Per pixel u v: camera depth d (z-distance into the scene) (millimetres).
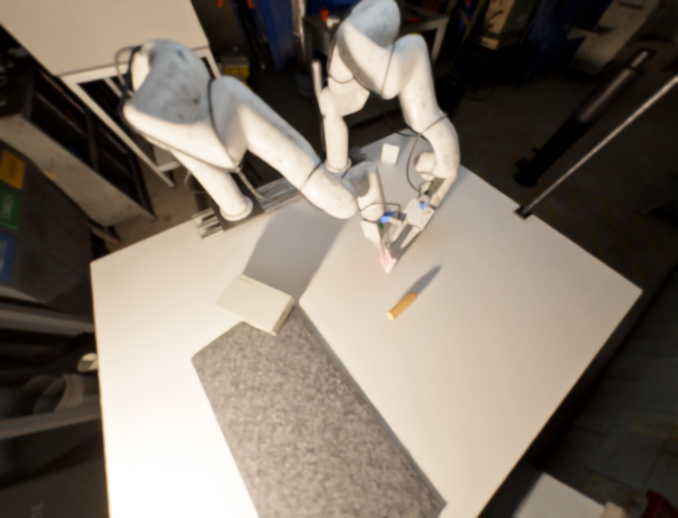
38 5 1051
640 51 1271
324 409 545
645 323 1376
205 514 454
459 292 715
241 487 475
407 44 427
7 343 925
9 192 975
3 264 804
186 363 598
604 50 2956
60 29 1129
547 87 3214
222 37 4140
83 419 804
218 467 491
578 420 1124
